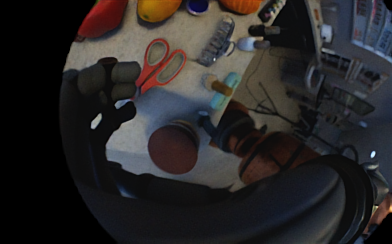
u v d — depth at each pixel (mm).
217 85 166
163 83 147
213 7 137
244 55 246
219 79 234
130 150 142
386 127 689
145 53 105
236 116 643
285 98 2505
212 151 1543
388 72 293
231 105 677
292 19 538
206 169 1655
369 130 1371
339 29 502
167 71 151
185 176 1372
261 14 195
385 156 478
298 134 5235
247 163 422
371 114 1069
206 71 204
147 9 51
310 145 5133
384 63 291
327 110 3026
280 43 949
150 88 142
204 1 113
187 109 213
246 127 628
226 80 237
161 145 128
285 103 2648
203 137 278
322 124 4941
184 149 140
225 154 1824
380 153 645
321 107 3166
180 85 180
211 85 177
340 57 778
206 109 247
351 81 960
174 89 175
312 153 370
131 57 95
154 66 124
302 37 677
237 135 595
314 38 581
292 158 349
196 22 138
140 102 136
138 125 145
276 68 1690
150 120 162
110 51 61
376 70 450
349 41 522
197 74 194
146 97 142
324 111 3330
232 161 2138
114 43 61
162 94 162
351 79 944
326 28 508
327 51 653
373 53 357
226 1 125
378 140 851
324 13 464
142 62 113
